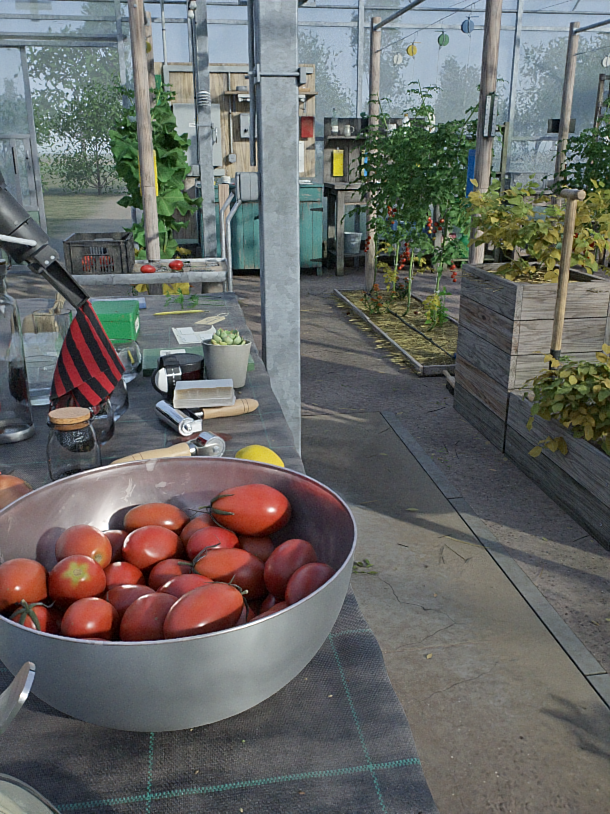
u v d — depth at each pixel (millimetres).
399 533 2484
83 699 491
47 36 7091
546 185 7805
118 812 496
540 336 2986
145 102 4107
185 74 7233
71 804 502
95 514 721
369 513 2622
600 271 7796
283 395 2163
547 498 2728
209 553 633
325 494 678
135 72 4056
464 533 2482
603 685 1775
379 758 538
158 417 1227
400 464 3029
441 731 1637
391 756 539
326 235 8091
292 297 2075
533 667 1840
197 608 505
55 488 689
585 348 3035
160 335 1773
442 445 3220
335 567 654
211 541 657
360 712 582
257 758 538
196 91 5529
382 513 2621
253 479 737
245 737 557
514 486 2826
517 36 7690
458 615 2046
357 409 3669
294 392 2165
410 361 4331
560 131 6271
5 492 797
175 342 1709
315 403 3758
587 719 1673
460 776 1520
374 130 6007
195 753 543
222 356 1332
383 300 6015
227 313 2006
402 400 3798
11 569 573
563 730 1641
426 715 1685
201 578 604
